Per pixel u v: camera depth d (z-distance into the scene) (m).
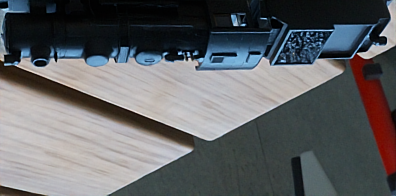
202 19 0.174
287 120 1.100
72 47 0.164
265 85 0.245
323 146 1.170
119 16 0.168
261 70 0.235
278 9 0.179
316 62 0.237
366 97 0.941
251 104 0.256
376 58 1.675
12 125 0.237
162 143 0.271
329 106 1.277
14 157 0.258
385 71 1.687
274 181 0.972
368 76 0.938
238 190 0.882
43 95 0.225
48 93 0.226
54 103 0.230
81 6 0.164
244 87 0.243
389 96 1.618
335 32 0.187
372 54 0.239
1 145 0.248
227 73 0.233
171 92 0.237
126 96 0.234
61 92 0.230
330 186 0.114
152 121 0.265
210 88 0.240
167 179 0.769
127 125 0.253
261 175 0.949
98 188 0.298
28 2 0.166
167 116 0.252
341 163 1.199
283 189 0.983
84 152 0.265
